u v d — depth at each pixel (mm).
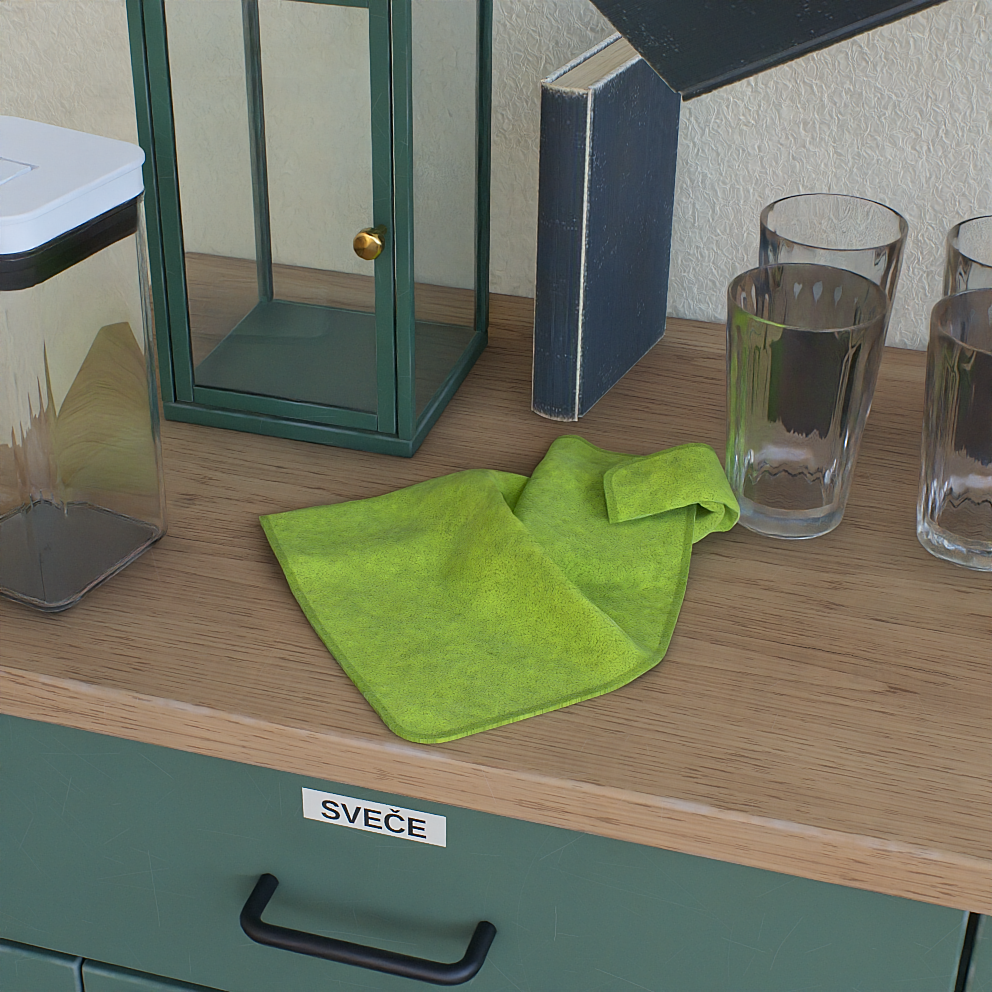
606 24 1101
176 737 831
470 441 1031
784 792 775
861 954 806
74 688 834
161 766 871
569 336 1023
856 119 1087
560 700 823
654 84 1027
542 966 865
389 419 1002
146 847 902
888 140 1088
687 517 936
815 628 878
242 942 917
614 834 786
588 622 850
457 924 868
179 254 988
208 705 821
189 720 823
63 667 843
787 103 1094
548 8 1107
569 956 857
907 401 1079
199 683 834
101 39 1202
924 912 784
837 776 784
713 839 771
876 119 1084
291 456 1013
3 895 951
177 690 830
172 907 919
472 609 881
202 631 869
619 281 1055
